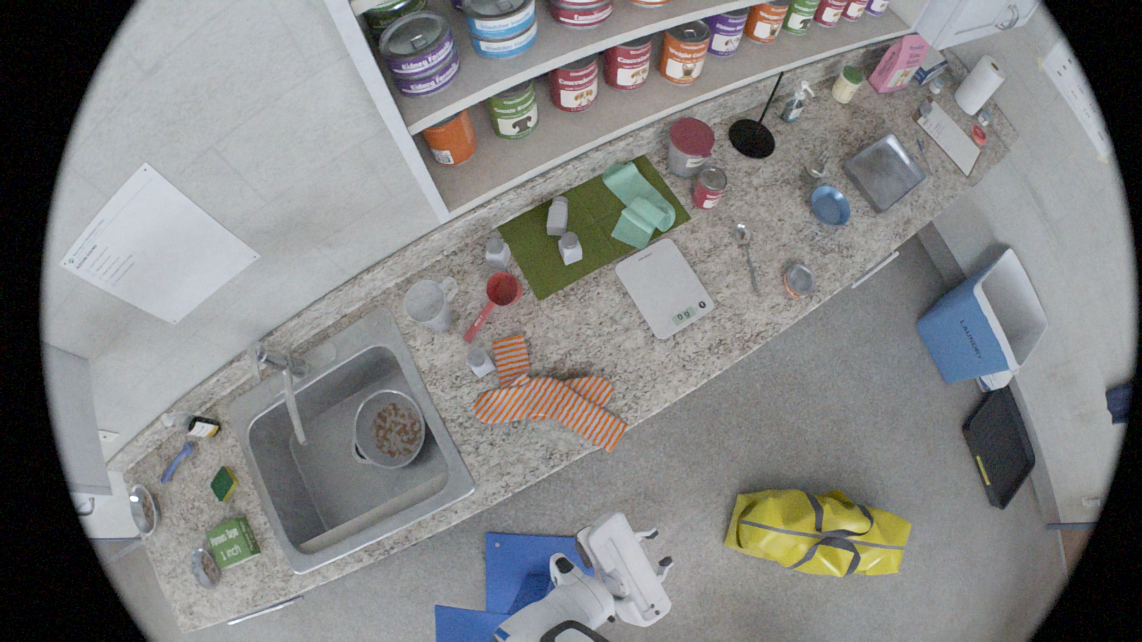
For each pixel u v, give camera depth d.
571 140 0.752
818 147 1.395
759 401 2.087
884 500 1.944
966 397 2.073
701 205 1.302
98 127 0.366
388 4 0.483
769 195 1.340
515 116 0.691
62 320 0.523
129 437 0.997
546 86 0.784
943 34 0.834
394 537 1.080
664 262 1.260
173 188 0.571
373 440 1.353
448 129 0.649
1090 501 1.384
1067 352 1.504
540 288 1.258
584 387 1.182
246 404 1.158
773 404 2.083
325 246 0.991
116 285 0.605
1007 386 1.983
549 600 0.627
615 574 0.676
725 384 2.108
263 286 0.958
